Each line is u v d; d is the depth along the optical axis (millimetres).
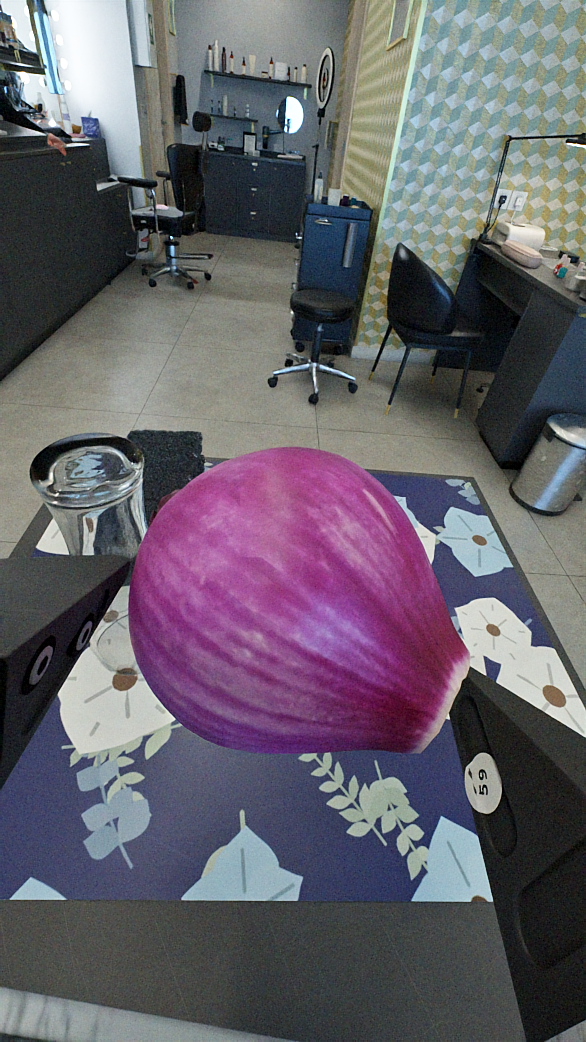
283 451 90
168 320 3091
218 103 4877
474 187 2281
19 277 2258
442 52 1945
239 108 4906
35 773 290
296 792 297
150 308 3238
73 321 2909
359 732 78
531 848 69
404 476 586
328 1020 223
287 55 4624
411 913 257
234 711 74
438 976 238
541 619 429
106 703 328
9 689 53
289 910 253
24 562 77
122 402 2188
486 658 389
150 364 2539
